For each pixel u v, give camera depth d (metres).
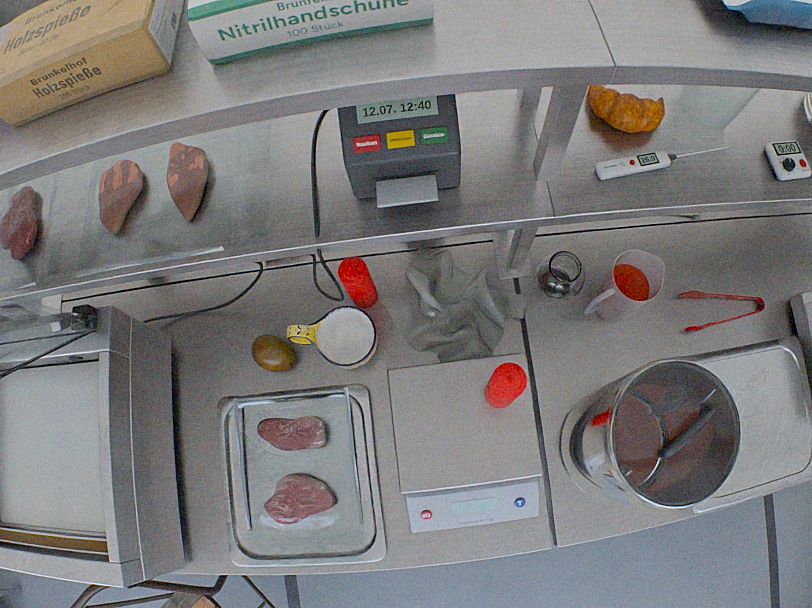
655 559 1.766
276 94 0.425
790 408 1.003
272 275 1.146
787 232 1.160
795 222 1.168
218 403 1.048
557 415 1.053
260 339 1.031
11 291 0.723
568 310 1.113
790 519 1.775
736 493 0.954
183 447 1.041
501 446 0.942
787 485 0.952
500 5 0.451
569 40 0.438
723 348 1.083
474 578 1.770
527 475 0.926
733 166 0.761
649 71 0.439
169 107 0.427
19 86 0.382
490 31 0.441
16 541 0.751
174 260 0.729
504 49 0.434
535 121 0.783
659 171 0.758
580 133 0.776
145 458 0.892
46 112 0.431
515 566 1.779
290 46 0.439
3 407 0.849
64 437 0.835
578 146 0.770
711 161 0.763
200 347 1.102
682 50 0.437
